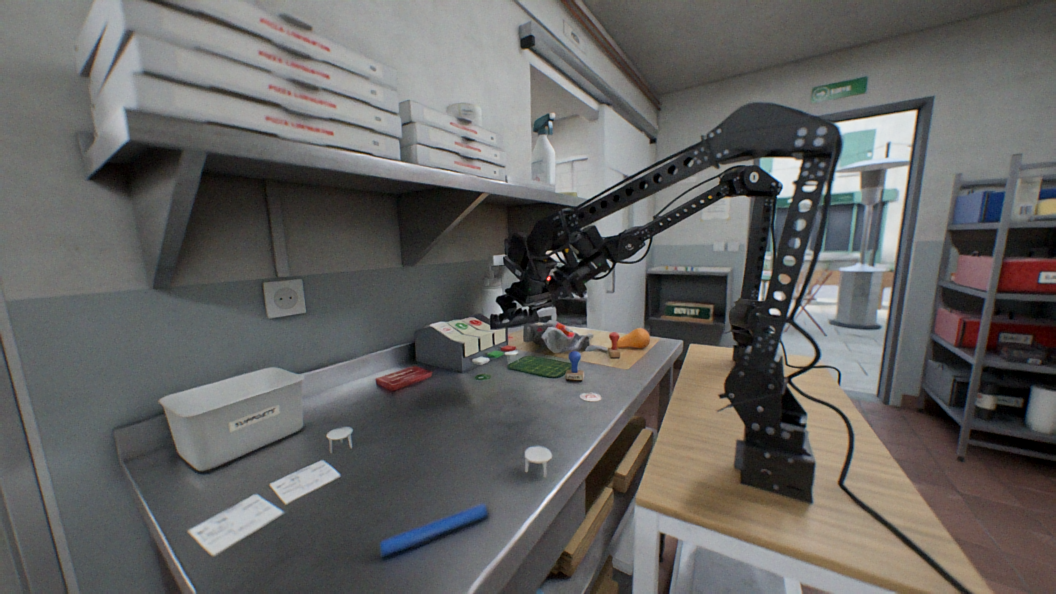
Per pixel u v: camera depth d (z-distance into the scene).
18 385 0.549
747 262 1.041
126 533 0.656
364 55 0.588
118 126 0.401
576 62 1.809
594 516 0.862
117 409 0.636
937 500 1.698
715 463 0.618
